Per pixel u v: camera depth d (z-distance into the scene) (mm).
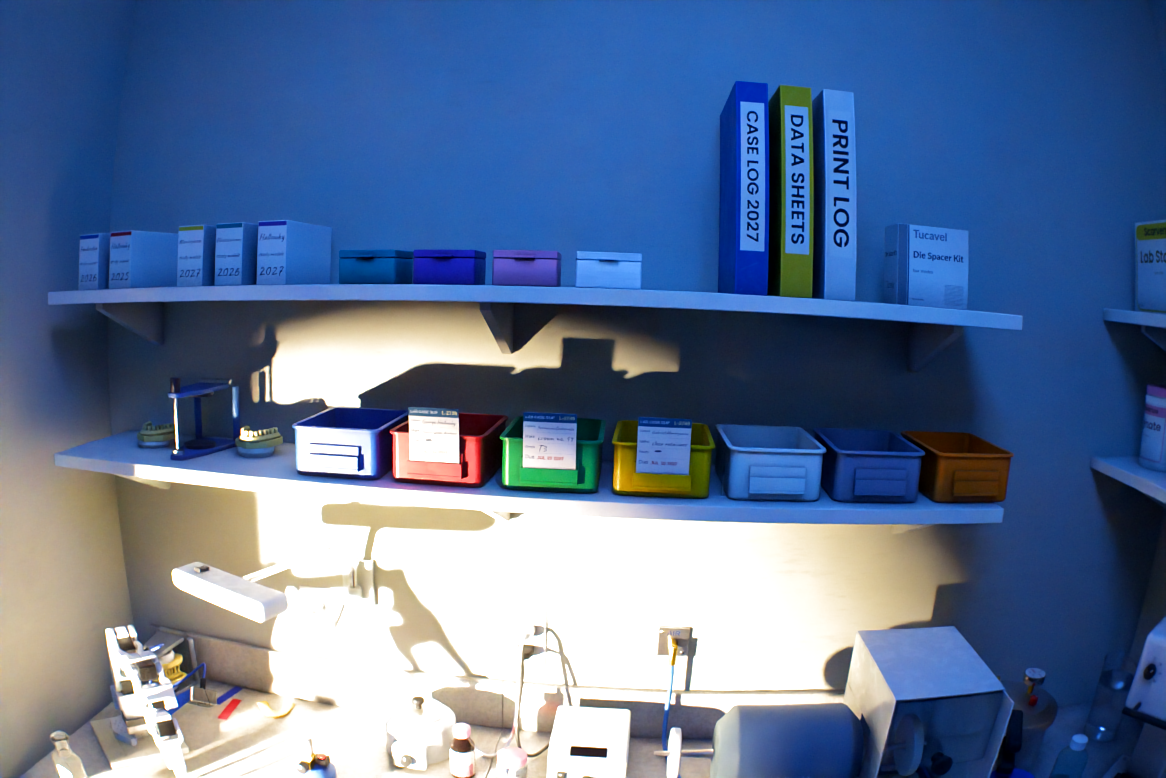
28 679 1105
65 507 1280
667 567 1345
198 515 1441
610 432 1327
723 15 1214
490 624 1396
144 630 1499
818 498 1097
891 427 1270
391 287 1071
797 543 1314
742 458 1078
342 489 1117
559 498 1088
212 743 1235
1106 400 1208
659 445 1079
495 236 1308
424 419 1110
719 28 1218
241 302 1374
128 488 1456
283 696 1452
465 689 1400
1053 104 1151
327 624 1404
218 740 1249
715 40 1222
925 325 1162
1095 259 1179
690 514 1064
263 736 1290
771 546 1320
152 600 1485
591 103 1261
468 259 1125
